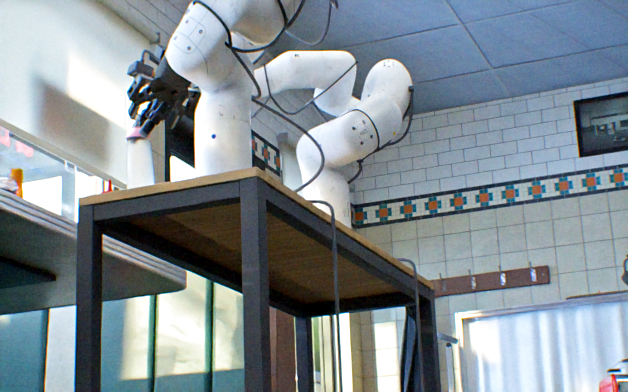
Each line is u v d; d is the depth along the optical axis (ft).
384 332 22.376
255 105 19.387
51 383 9.861
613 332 18.302
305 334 8.499
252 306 5.595
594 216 21.448
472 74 21.493
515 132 22.429
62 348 9.930
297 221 6.213
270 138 19.775
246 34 6.612
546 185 21.934
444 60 20.885
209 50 6.433
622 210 21.286
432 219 22.602
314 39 19.850
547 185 21.927
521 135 22.369
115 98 14.992
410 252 22.596
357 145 7.856
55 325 10.030
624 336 18.202
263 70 8.995
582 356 18.375
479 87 22.131
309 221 6.327
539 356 18.638
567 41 20.323
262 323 5.563
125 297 8.246
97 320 5.967
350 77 8.927
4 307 8.400
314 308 8.529
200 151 6.554
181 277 7.907
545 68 21.400
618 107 21.781
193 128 17.401
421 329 8.177
